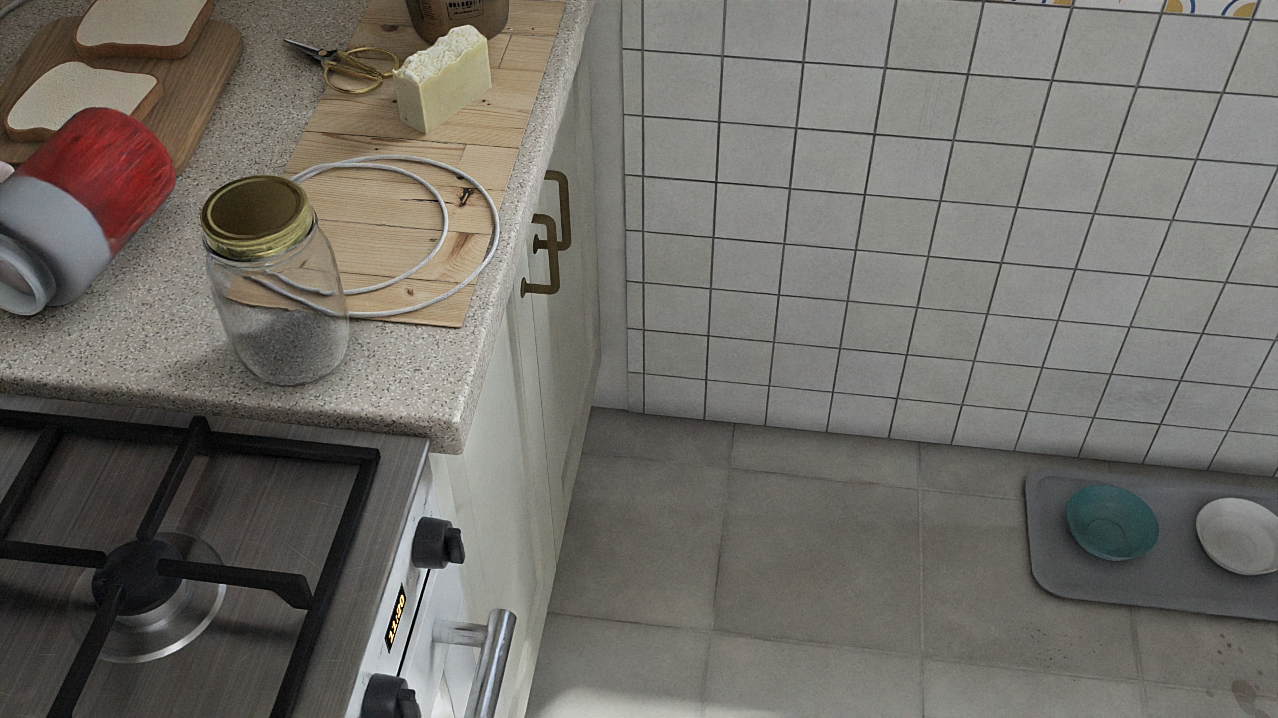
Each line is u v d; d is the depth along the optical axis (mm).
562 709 1751
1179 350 1841
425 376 954
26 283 1014
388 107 1178
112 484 904
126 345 977
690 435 2079
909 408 2010
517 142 1142
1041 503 1975
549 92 1196
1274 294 1741
